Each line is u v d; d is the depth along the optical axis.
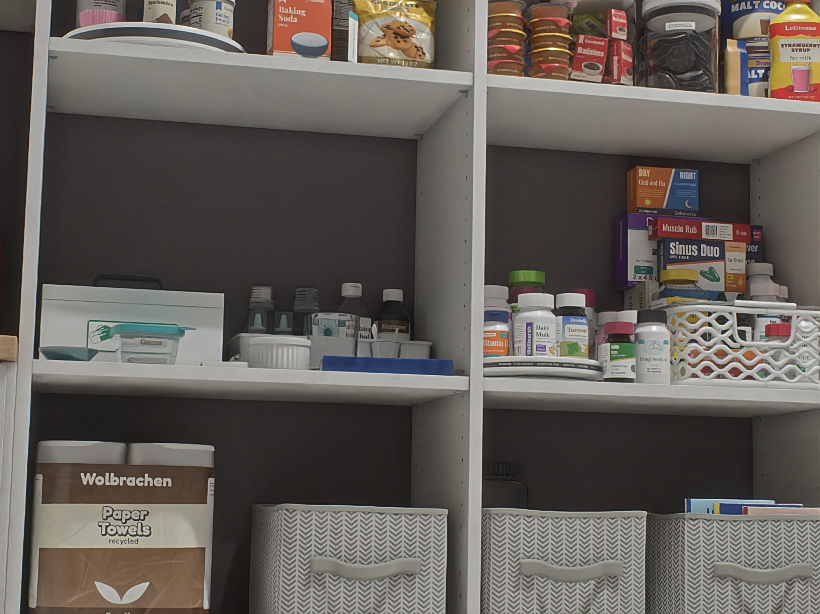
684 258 2.586
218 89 2.365
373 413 2.579
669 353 2.348
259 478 2.522
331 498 2.545
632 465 2.671
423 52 2.361
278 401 2.545
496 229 2.668
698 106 2.411
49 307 2.256
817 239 2.533
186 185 2.556
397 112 2.480
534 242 2.681
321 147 2.616
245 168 2.582
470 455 2.240
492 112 2.469
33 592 2.171
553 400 2.423
